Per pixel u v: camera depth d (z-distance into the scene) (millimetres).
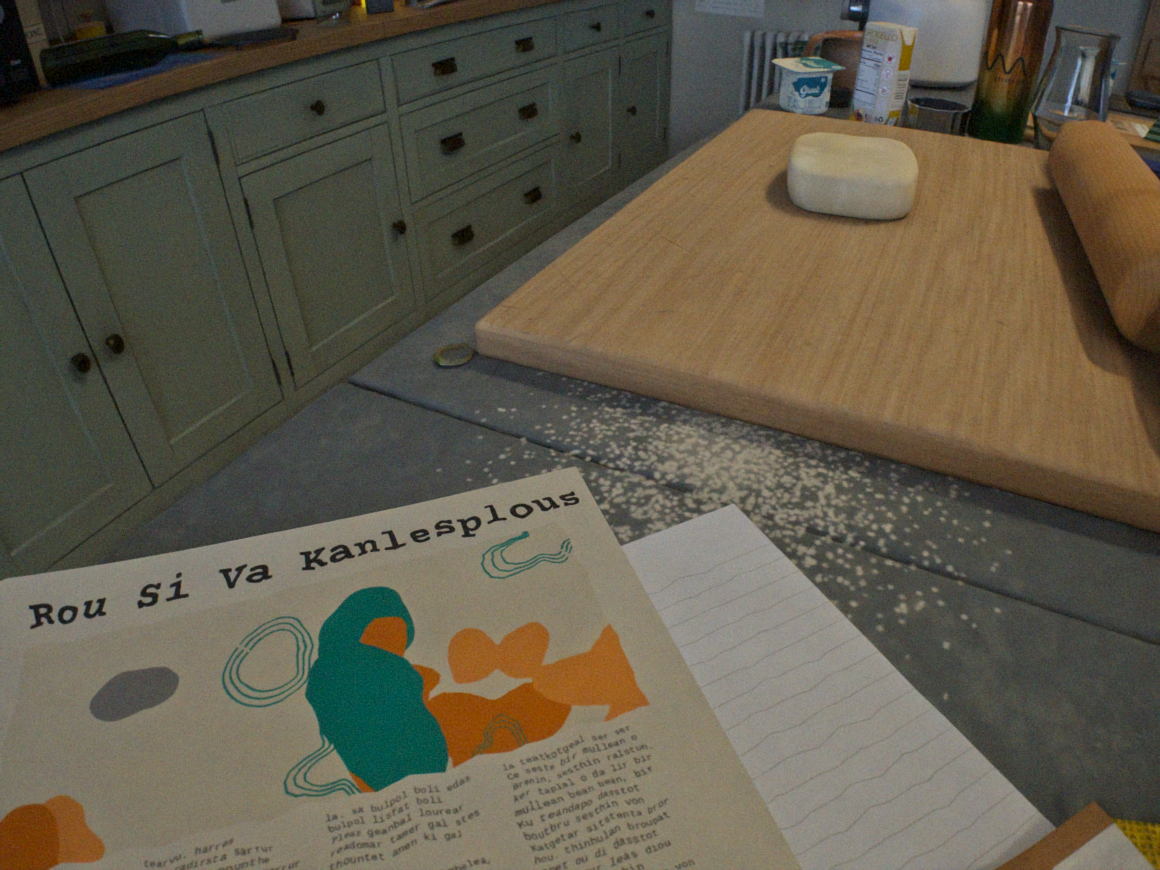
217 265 1461
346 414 329
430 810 183
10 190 1056
